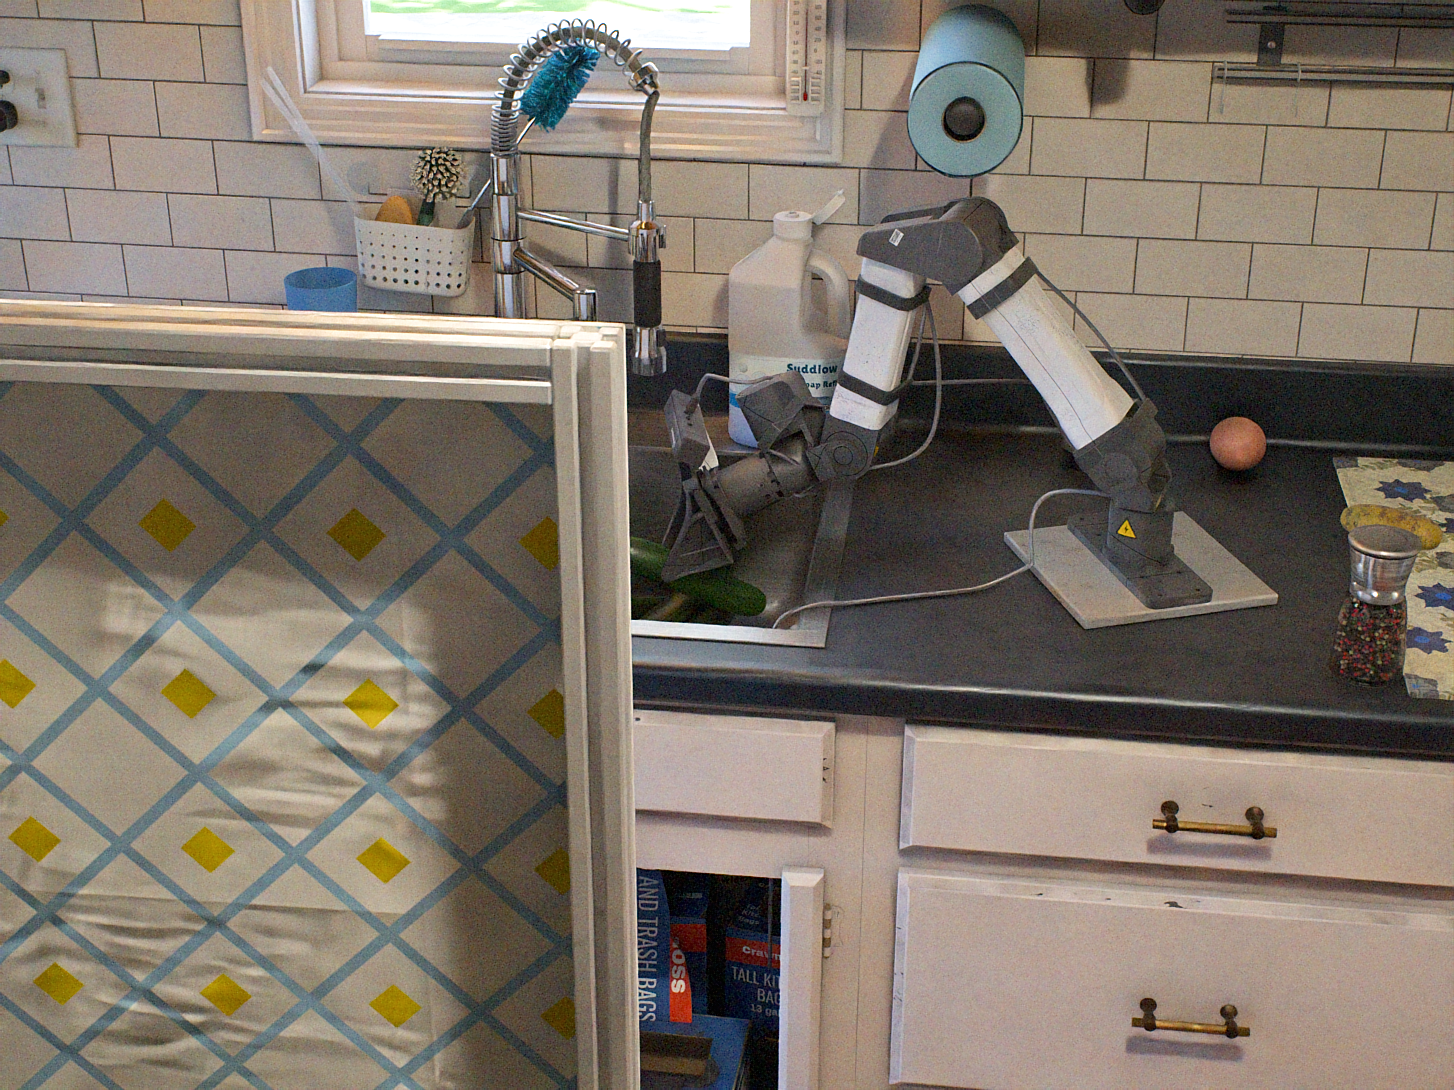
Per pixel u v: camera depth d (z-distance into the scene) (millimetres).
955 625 1996
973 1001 2046
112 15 2379
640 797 1994
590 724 1069
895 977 2054
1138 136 2286
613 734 1062
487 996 1180
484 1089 1209
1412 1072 2015
